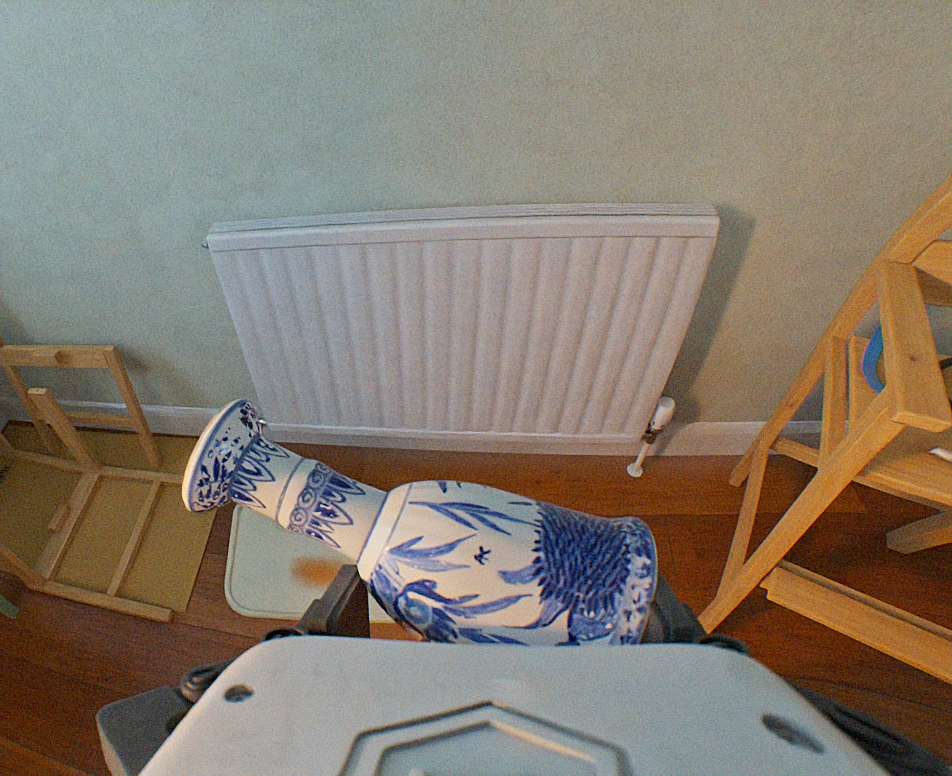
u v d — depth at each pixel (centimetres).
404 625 14.1
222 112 91.4
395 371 113.2
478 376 108.2
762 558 64.8
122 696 109.0
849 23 52.6
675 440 113.8
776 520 95.7
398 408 121.1
